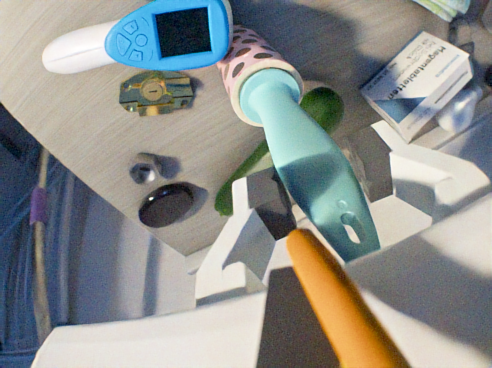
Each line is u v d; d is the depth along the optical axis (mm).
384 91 247
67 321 453
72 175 646
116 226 571
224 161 303
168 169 291
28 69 170
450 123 285
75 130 227
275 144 108
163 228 355
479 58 275
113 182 282
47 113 205
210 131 272
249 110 146
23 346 463
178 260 433
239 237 70
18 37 147
